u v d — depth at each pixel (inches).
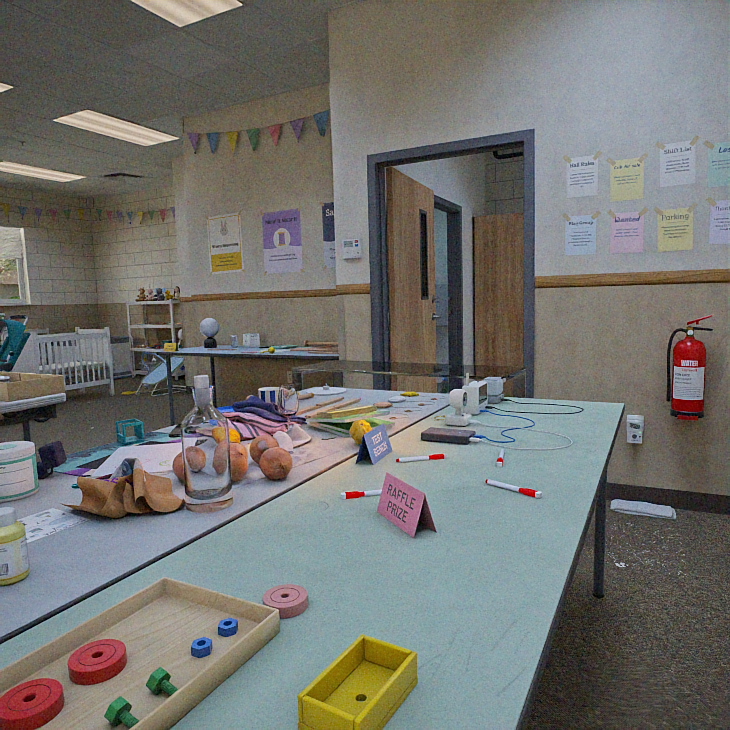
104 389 310.17
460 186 220.90
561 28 115.89
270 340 209.18
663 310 113.28
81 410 248.03
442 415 76.62
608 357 119.16
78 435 199.18
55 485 50.65
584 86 115.20
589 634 73.96
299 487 48.49
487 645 25.63
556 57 117.01
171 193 340.21
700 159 107.26
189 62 167.18
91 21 140.51
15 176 301.38
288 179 197.47
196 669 24.16
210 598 28.95
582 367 121.85
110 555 36.02
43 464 52.45
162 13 137.73
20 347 221.12
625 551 97.63
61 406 259.59
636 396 117.47
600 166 115.60
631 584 86.40
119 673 23.97
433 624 27.44
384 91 135.64
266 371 211.72
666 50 107.69
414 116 132.88
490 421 72.07
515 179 245.87
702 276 109.15
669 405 114.75
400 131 134.94
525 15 118.83
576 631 74.75
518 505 42.83
